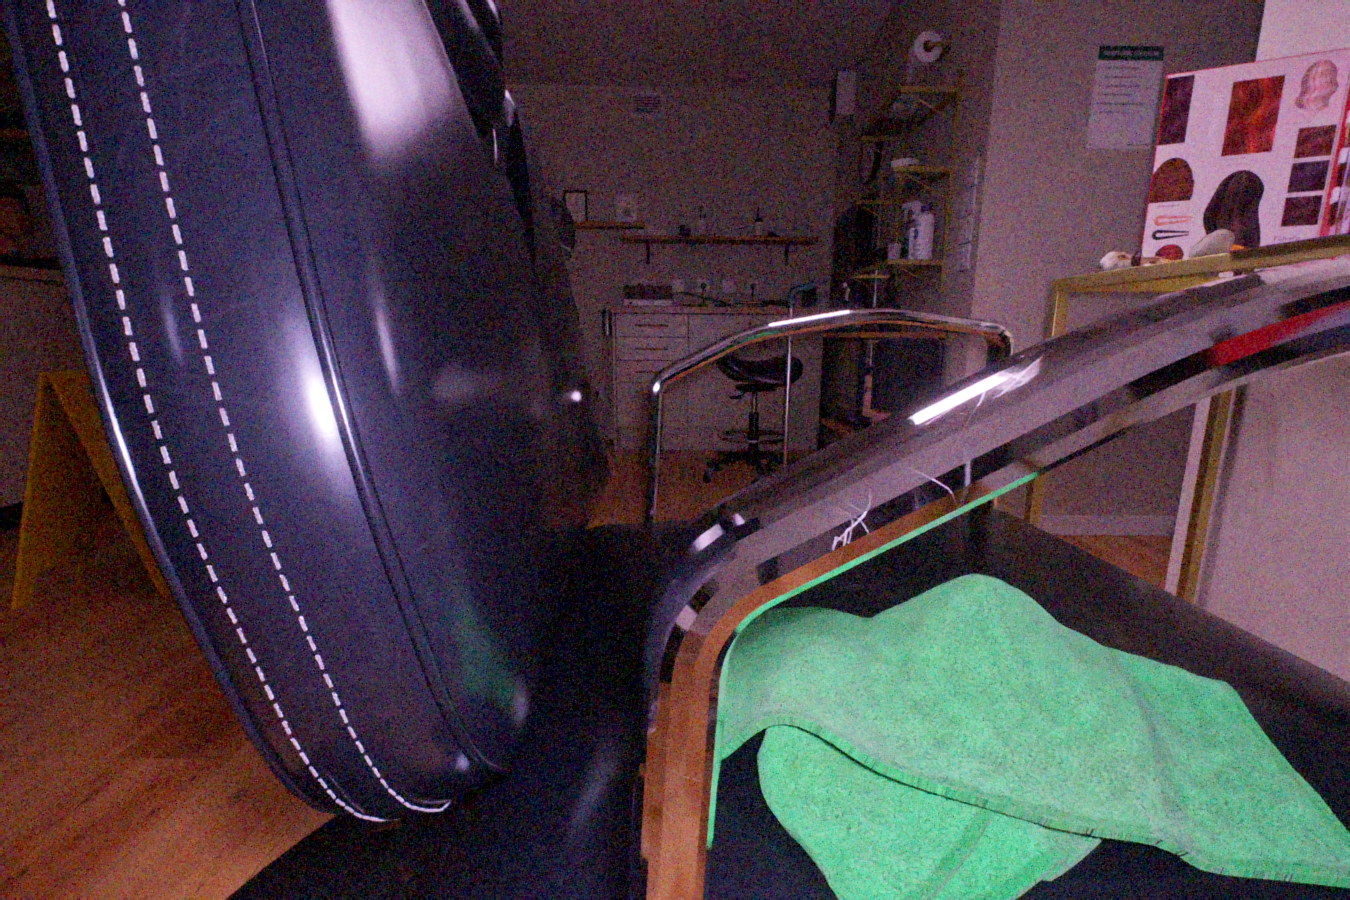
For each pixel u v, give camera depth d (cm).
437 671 17.4
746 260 398.8
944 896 21.6
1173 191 95.5
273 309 14.5
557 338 45.4
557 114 380.7
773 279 401.3
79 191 14.2
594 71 357.7
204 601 15.6
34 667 132.0
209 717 115.1
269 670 16.1
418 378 17.5
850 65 346.5
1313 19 96.3
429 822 89.3
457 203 24.5
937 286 235.8
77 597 166.8
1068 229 203.1
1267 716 29.2
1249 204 91.7
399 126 19.9
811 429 386.2
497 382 25.0
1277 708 29.7
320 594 15.7
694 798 12.0
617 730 30.8
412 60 22.6
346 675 16.6
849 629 33.9
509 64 349.6
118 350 14.3
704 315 365.4
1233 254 71.2
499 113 43.1
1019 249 204.3
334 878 79.9
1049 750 25.1
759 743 29.2
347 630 16.2
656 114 380.3
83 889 79.6
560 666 38.1
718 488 289.5
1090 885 22.2
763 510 12.0
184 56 14.3
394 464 16.2
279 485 14.9
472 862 24.3
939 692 27.2
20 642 142.6
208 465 14.4
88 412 158.9
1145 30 191.5
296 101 15.3
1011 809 22.7
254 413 14.5
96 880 80.9
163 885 80.2
